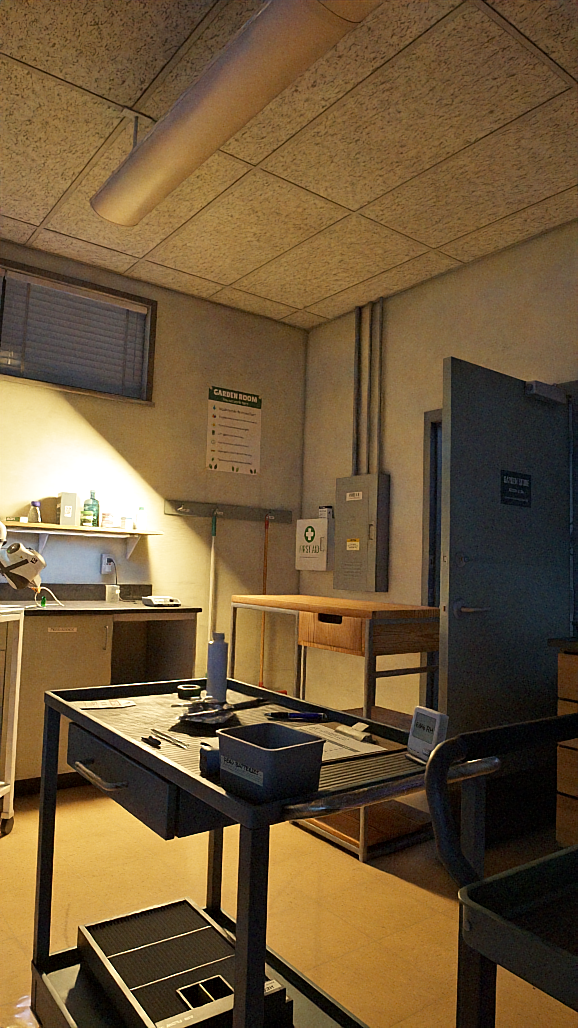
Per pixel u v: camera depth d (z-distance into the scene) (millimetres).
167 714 1458
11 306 3834
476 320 3807
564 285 3371
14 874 2353
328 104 2562
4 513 3695
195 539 4419
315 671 4693
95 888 2282
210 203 3316
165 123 2155
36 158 2969
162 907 1616
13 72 2424
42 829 1496
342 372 4725
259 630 4688
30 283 3890
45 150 2908
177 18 2160
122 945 1460
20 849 2561
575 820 2460
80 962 1511
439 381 3995
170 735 1282
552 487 3144
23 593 3714
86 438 4005
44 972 1477
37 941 1473
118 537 4095
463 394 2773
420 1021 1646
